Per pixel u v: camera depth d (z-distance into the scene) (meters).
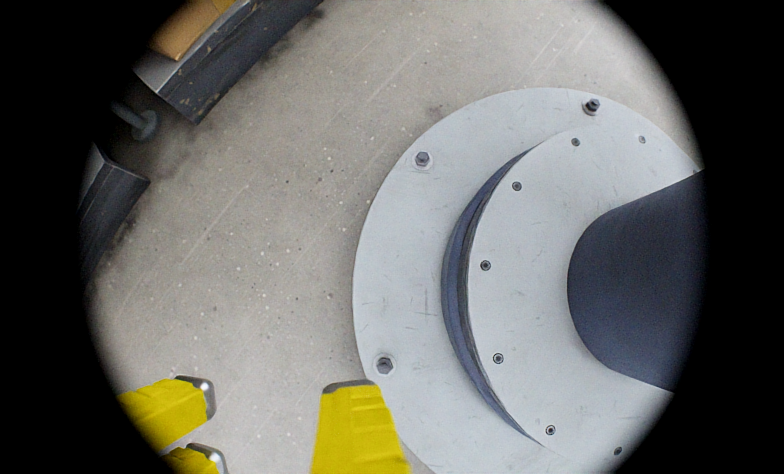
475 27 0.423
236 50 0.389
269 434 0.342
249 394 0.351
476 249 0.227
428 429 0.292
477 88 0.404
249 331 0.365
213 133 0.417
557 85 0.399
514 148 0.337
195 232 0.392
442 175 0.336
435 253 0.322
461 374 0.300
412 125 0.400
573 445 0.197
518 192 0.233
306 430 0.341
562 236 0.225
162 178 0.410
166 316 0.374
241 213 0.392
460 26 0.425
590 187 0.230
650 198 0.163
